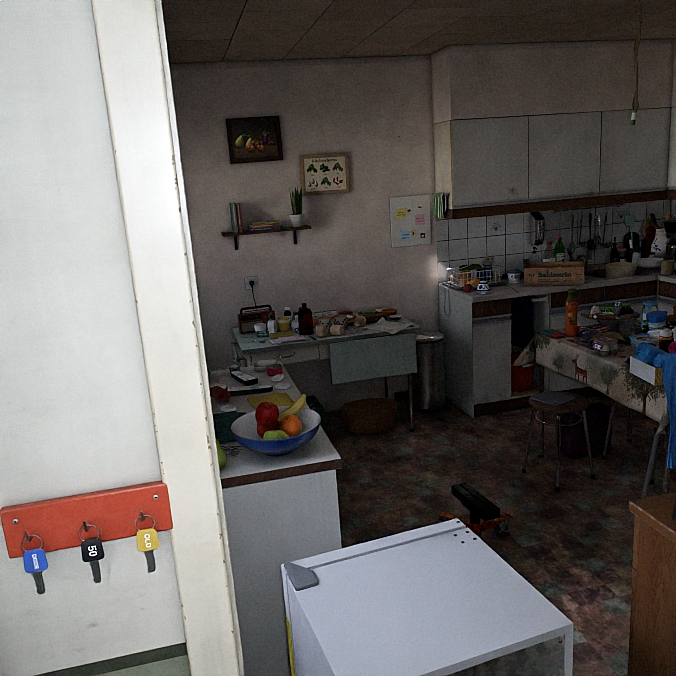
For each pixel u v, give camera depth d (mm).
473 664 1216
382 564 1519
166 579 783
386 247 4767
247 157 4378
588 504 3359
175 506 752
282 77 4336
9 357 685
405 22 3480
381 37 3823
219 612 796
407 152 4649
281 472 1962
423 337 4677
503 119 4431
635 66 3003
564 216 5056
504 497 3491
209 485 756
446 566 1493
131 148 657
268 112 4363
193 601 784
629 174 4751
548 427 4359
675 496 1695
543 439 3896
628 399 3006
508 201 4588
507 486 3607
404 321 4446
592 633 2449
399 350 4223
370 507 3490
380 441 4334
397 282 4848
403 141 4625
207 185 4373
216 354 4642
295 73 4350
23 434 705
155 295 695
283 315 4696
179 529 760
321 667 1291
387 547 1593
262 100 4338
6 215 654
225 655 811
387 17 3335
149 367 710
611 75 4547
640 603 1714
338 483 3788
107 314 699
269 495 1969
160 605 788
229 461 2036
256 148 4379
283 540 2014
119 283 695
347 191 4586
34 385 697
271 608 2056
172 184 674
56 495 729
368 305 4833
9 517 709
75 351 699
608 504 3345
